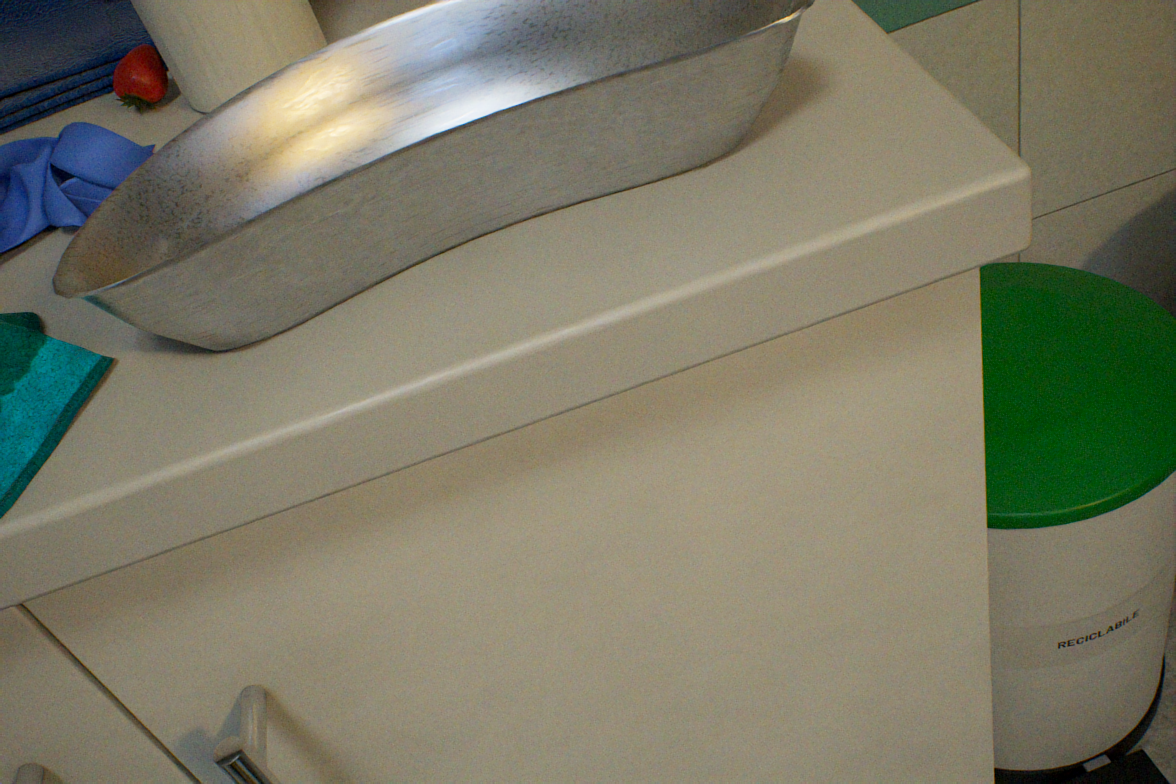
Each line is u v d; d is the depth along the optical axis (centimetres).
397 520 39.8
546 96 34.2
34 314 41.3
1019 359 89.6
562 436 38.9
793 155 36.4
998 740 104.9
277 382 35.0
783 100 39.0
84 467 34.5
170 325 34.7
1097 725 103.2
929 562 48.0
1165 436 83.2
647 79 34.3
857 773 58.2
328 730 46.6
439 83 42.6
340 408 33.3
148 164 38.3
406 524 40.1
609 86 34.3
